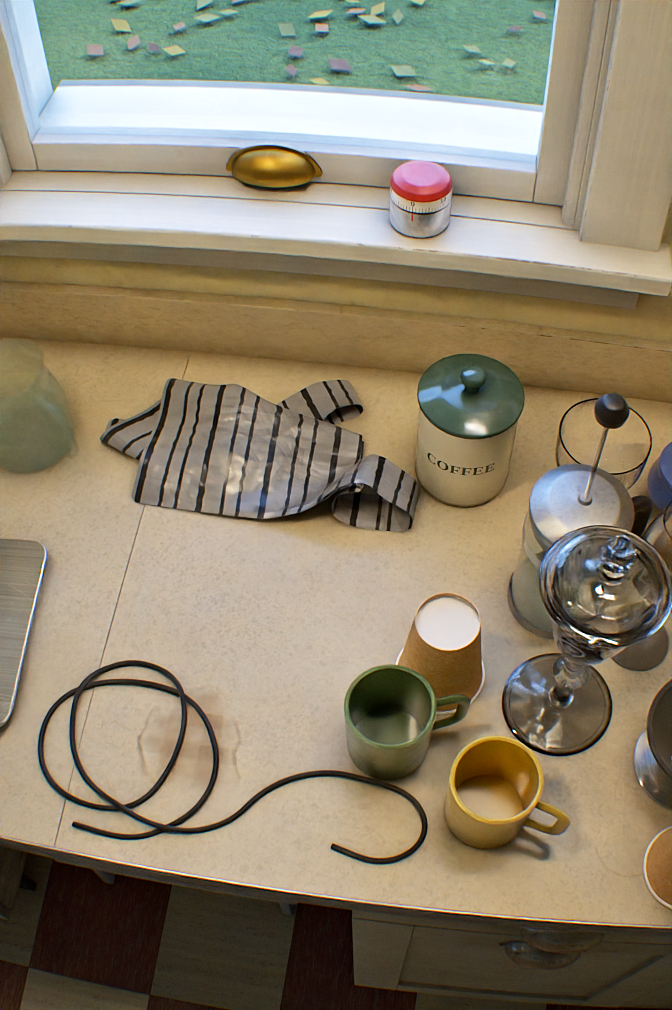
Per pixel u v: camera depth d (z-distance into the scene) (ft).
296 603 3.576
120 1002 5.485
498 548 3.681
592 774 3.208
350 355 4.100
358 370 4.143
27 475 3.893
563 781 3.199
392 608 3.559
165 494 3.802
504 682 3.397
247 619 3.545
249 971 5.602
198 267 3.890
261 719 3.342
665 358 3.828
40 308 4.111
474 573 3.627
